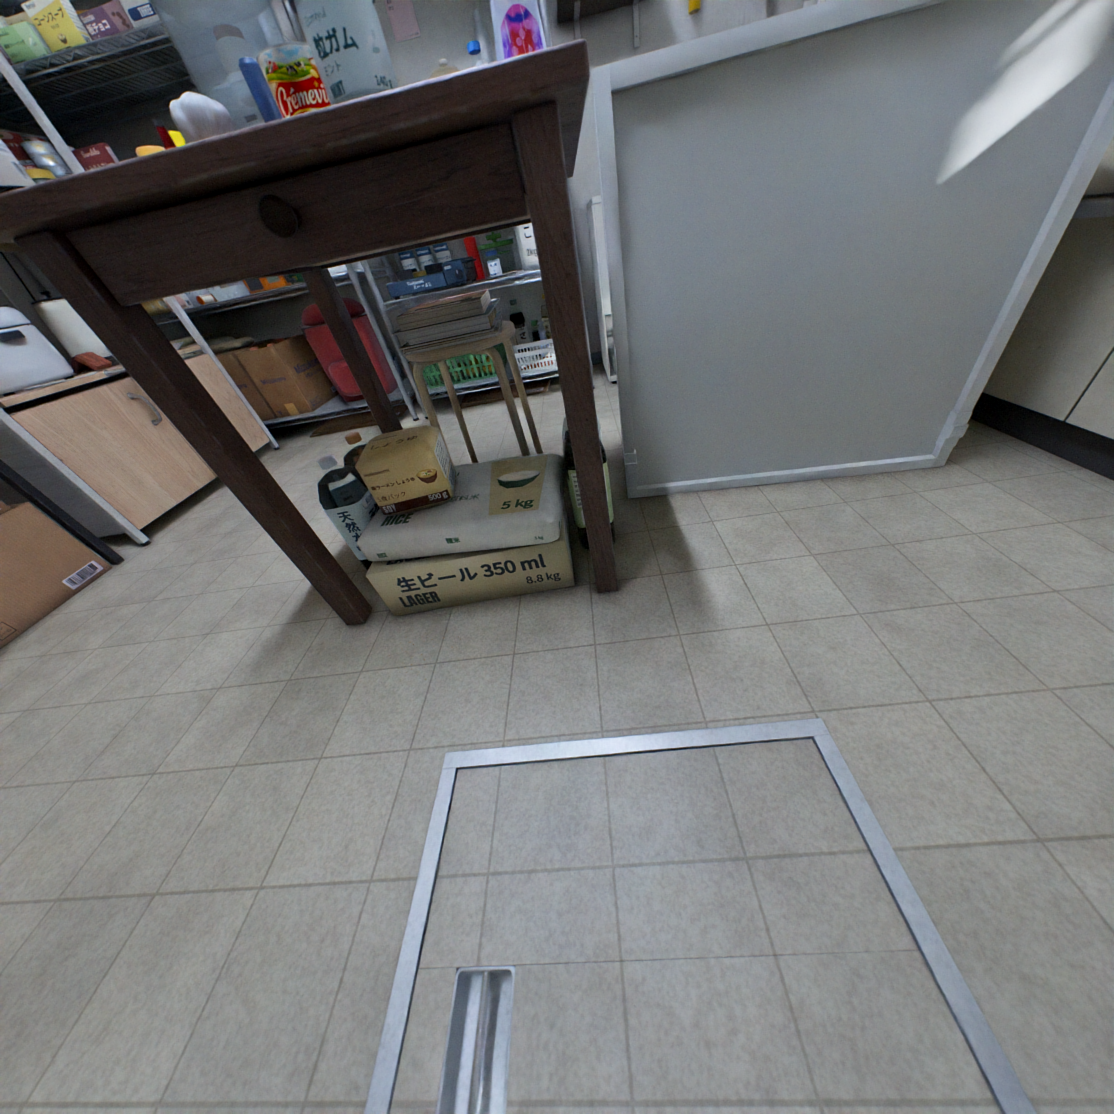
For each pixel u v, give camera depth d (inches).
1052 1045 11.91
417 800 20.55
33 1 43.45
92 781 24.75
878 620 24.22
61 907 19.45
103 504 46.78
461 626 29.86
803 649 23.55
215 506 57.19
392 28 54.36
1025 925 13.82
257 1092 13.81
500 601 31.29
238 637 33.30
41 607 41.00
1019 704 19.28
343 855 19.14
